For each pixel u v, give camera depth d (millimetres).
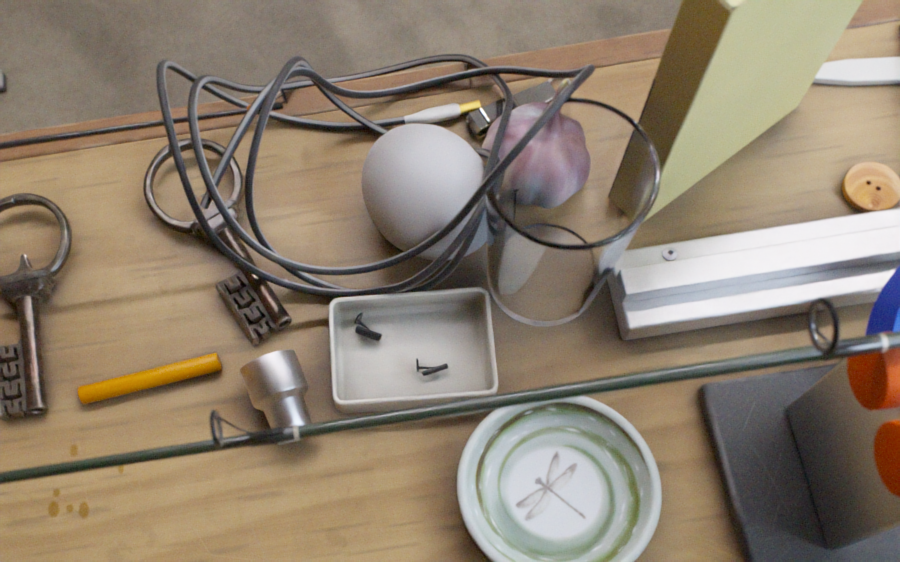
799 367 463
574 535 436
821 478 418
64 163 526
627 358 470
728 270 453
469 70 518
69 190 520
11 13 1692
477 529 425
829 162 497
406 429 466
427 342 477
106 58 1648
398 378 472
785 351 323
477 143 514
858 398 350
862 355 343
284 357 450
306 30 1641
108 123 532
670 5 1611
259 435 325
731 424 444
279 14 1655
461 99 523
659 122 420
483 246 494
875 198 484
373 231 501
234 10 1664
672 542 441
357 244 499
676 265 456
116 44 1656
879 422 362
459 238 437
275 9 1659
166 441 471
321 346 482
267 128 525
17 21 1685
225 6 1668
